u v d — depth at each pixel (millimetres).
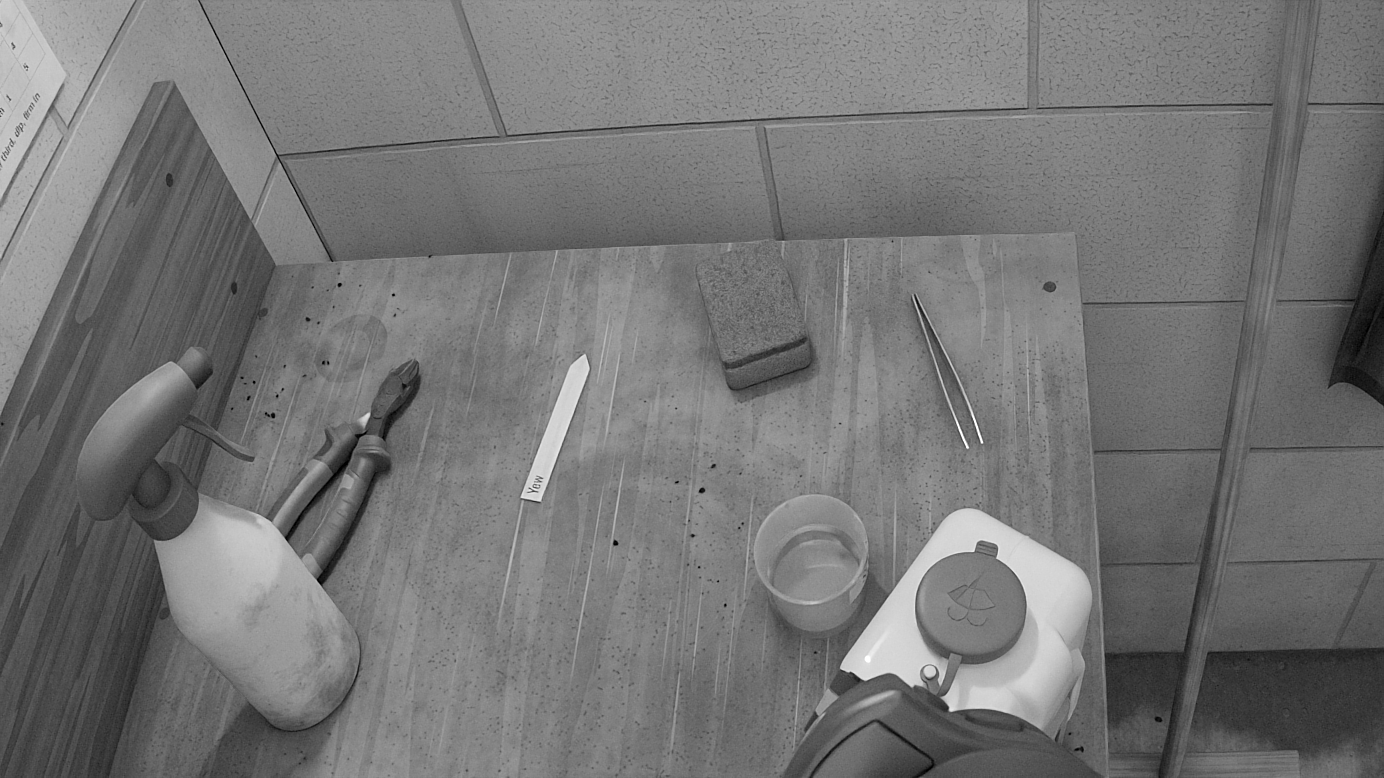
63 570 799
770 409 917
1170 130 1004
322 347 1023
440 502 920
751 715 792
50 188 822
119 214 865
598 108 1055
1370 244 1070
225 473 968
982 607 601
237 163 1065
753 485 885
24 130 787
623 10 975
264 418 992
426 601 876
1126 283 1147
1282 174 894
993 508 844
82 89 854
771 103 1033
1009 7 934
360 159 1126
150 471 665
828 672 800
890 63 988
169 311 928
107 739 837
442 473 934
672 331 971
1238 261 1108
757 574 846
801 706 790
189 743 842
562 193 1136
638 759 788
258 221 1101
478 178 1132
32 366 783
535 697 823
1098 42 948
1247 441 1076
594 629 843
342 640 830
